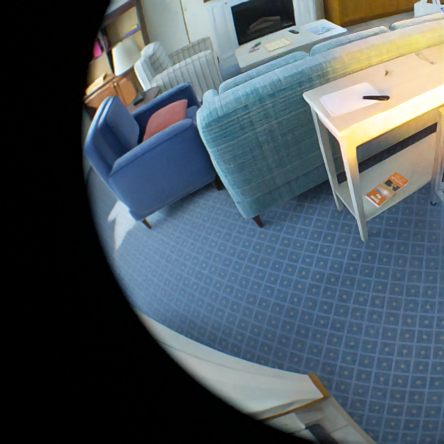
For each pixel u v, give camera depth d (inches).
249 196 51.95
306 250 56.32
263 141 46.47
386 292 49.34
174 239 53.99
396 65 52.06
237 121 40.78
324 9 163.78
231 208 63.83
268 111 43.79
